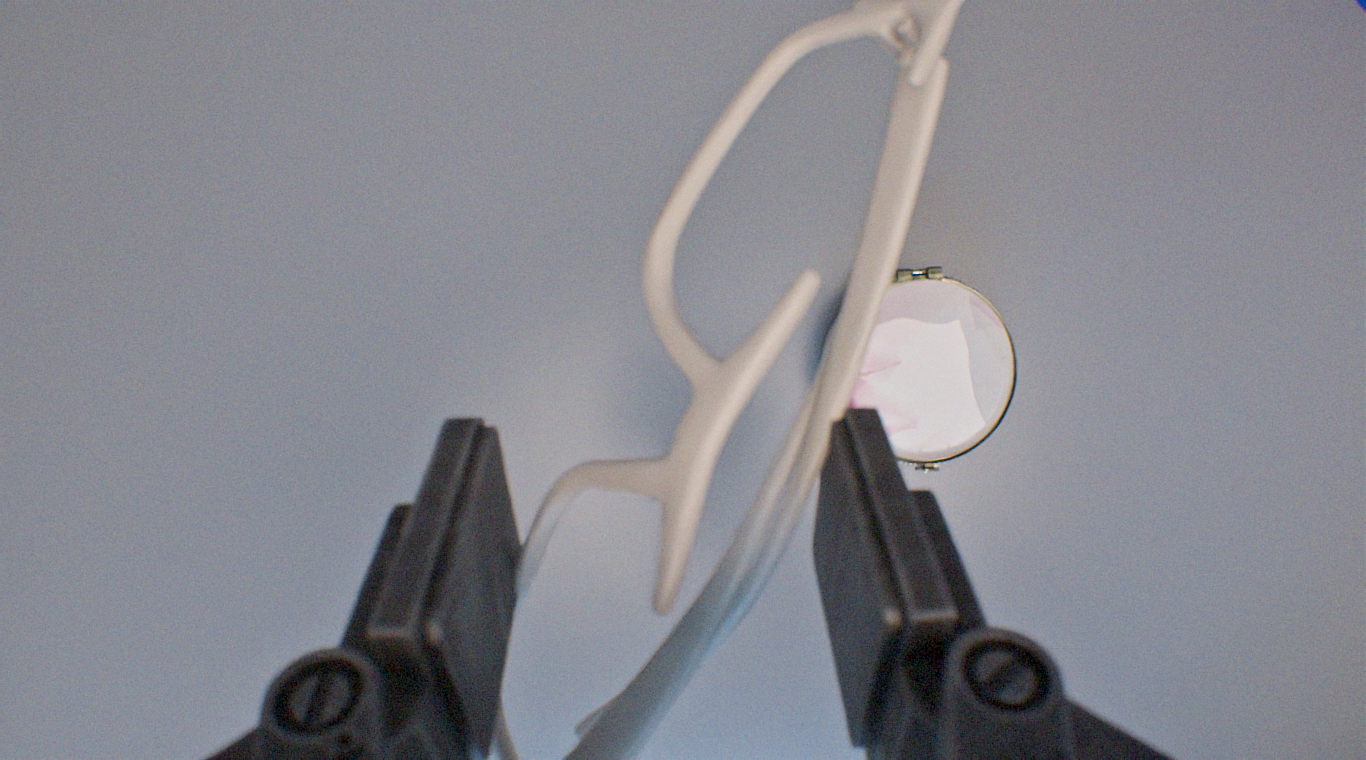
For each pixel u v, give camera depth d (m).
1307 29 0.274
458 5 0.276
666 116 0.278
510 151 0.279
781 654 0.289
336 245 0.281
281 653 0.290
